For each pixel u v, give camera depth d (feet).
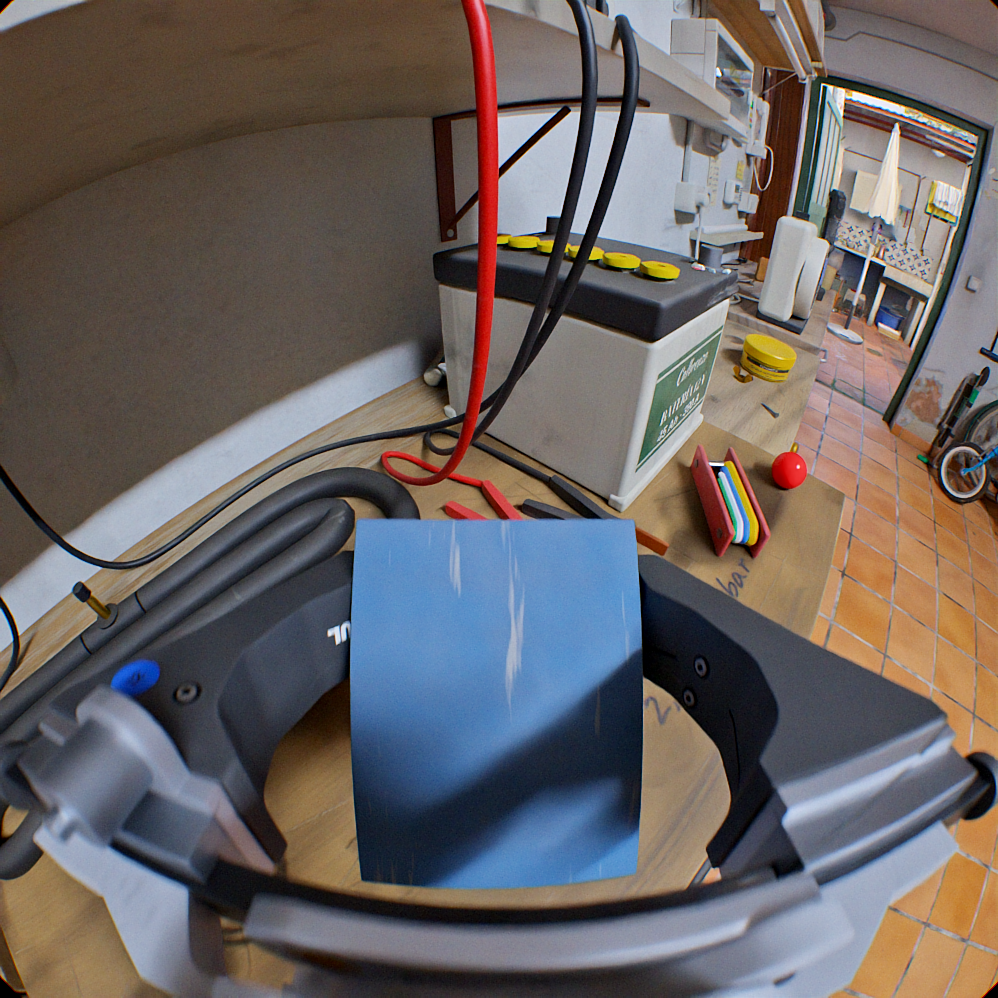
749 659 0.216
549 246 0.908
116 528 0.967
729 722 0.227
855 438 6.209
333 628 0.297
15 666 0.618
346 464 1.221
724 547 0.909
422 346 1.634
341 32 0.276
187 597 0.778
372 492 1.038
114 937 0.258
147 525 1.057
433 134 1.124
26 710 0.514
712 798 0.551
